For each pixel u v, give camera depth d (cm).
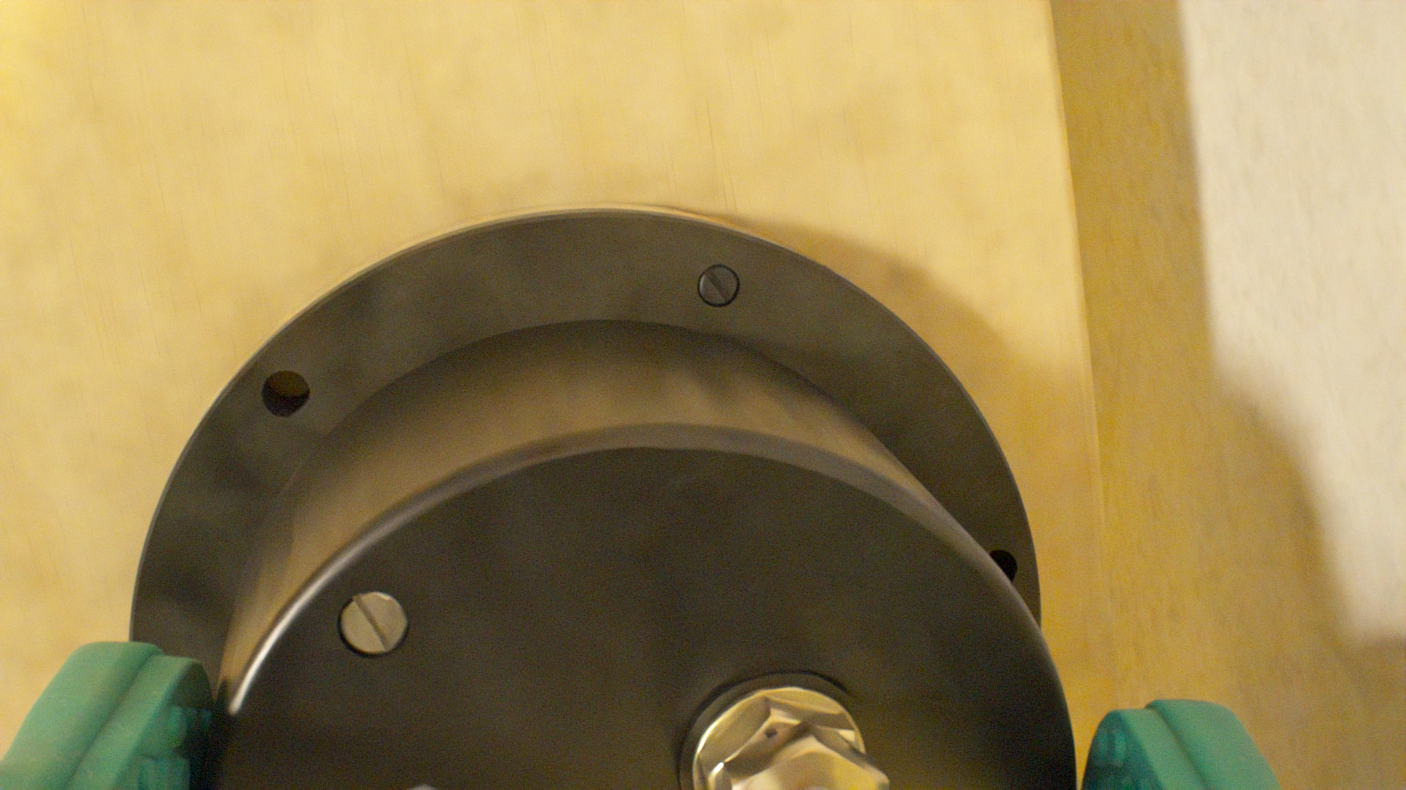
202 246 15.7
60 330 15.6
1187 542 21.7
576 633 12.4
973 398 17.4
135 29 15.1
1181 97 19.3
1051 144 16.9
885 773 13.1
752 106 16.3
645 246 15.5
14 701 16.3
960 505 16.6
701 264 15.6
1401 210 14.9
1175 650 22.7
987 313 17.2
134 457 16.0
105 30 15.0
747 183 16.4
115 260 15.5
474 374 14.3
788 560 12.6
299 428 15.3
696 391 13.2
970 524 16.7
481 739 12.5
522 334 15.2
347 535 12.1
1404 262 15.1
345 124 15.6
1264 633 19.7
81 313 15.6
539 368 14.0
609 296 15.5
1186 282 20.2
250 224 15.7
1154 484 22.5
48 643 16.3
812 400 14.5
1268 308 18.2
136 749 11.2
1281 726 19.6
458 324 15.4
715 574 12.5
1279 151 17.1
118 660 12.4
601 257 15.4
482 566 12.2
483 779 12.5
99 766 10.9
